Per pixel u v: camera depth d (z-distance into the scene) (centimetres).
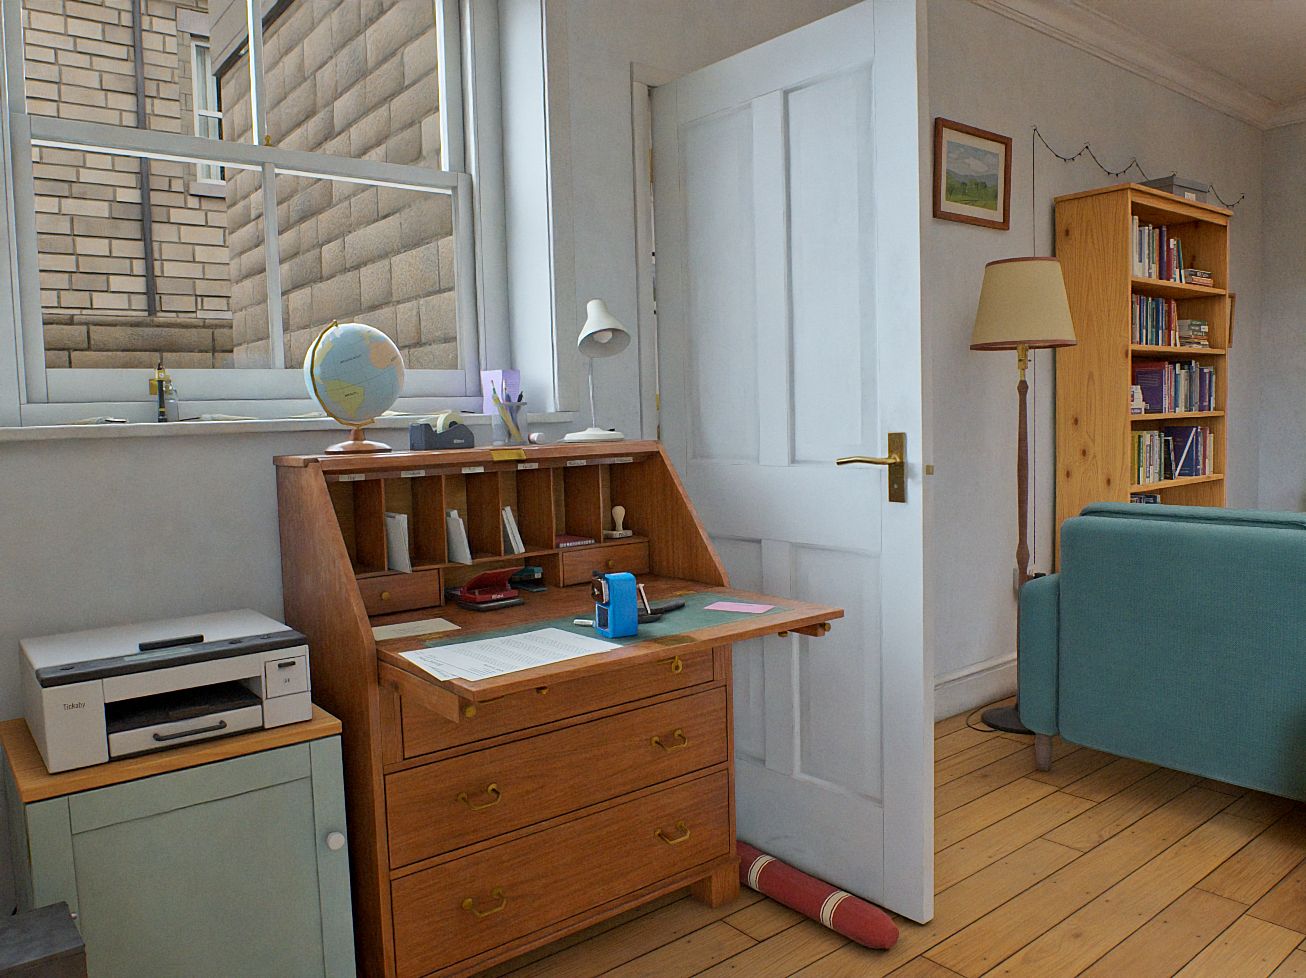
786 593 233.0
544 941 191.2
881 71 201.8
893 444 205.8
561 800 193.4
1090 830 254.1
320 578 181.9
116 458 182.4
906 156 198.7
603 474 249.0
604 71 248.4
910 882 210.9
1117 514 275.5
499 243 254.1
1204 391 416.5
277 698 162.8
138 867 147.5
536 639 171.3
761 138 228.6
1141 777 288.8
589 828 198.0
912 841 209.7
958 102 343.8
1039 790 282.1
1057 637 286.7
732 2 274.8
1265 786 242.8
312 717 168.8
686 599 204.7
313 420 202.8
